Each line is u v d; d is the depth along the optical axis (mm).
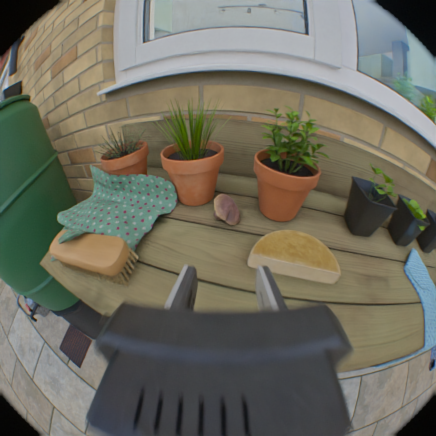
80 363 610
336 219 326
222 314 65
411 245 257
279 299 87
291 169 270
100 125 442
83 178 648
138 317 61
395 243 262
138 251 274
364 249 265
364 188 282
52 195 410
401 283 196
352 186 279
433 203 241
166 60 309
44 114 413
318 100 271
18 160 236
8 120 145
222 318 63
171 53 282
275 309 66
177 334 55
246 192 387
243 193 384
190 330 57
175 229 309
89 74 299
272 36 208
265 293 98
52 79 287
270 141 356
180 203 361
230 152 402
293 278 237
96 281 228
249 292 233
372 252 258
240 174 436
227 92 318
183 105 362
